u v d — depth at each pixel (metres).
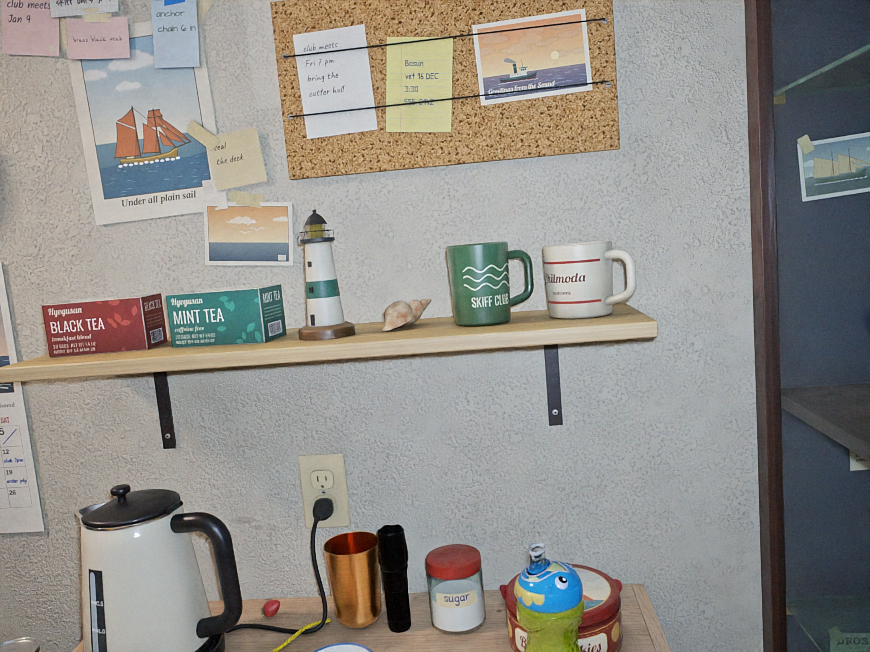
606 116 0.973
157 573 0.883
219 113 1.025
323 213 1.032
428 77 0.985
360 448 1.074
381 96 0.994
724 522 1.044
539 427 1.048
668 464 1.040
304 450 1.081
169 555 0.896
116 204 1.052
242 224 1.041
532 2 0.962
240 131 1.021
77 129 1.044
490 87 0.979
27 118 1.048
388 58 0.985
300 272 1.046
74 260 1.071
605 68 0.965
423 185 1.015
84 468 1.114
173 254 1.058
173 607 0.893
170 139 1.034
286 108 1.006
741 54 0.959
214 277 1.057
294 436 1.080
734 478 1.035
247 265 1.051
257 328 0.911
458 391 1.050
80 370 0.880
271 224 1.037
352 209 1.028
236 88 1.018
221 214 1.041
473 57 0.977
